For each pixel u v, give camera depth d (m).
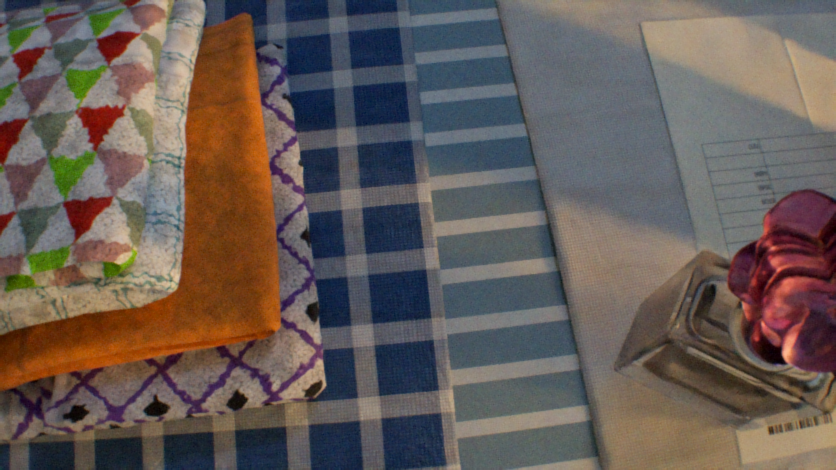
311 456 0.342
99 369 0.338
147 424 0.346
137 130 0.336
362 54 0.408
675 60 0.409
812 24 0.418
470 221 0.380
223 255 0.345
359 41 0.411
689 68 0.407
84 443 0.343
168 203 0.338
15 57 0.361
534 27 0.415
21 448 0.342
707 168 0.388
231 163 0.359
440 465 0.339
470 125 0.397
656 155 0.391
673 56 0.410
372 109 0.397
